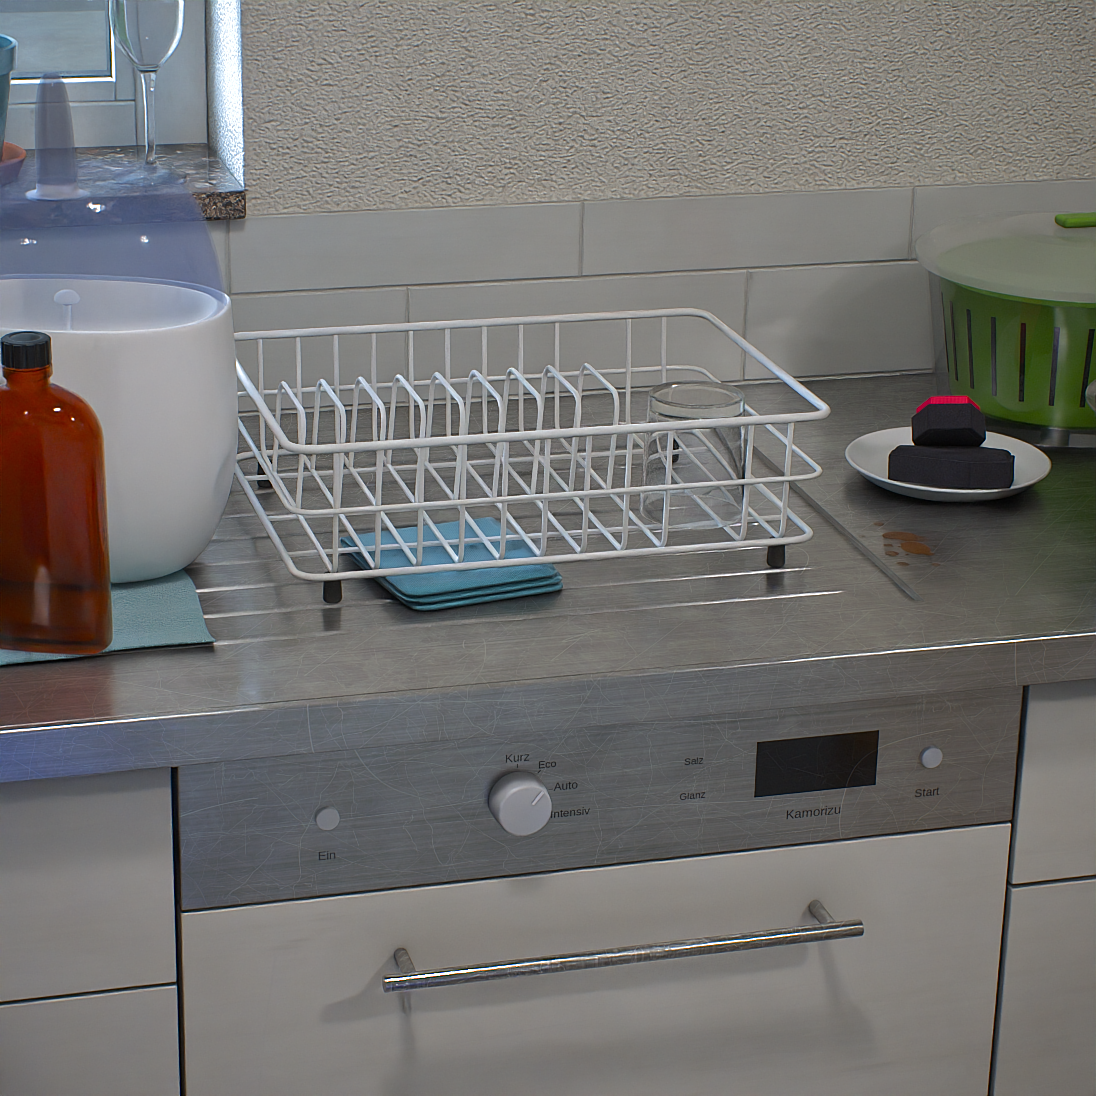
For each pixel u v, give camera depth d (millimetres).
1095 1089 2096
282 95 2260
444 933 1896
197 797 1811
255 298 2303
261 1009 1878
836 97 2391
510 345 2379
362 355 2346
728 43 2348
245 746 1773
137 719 1747
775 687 1864
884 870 1977
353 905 1870
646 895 1930
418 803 1857
